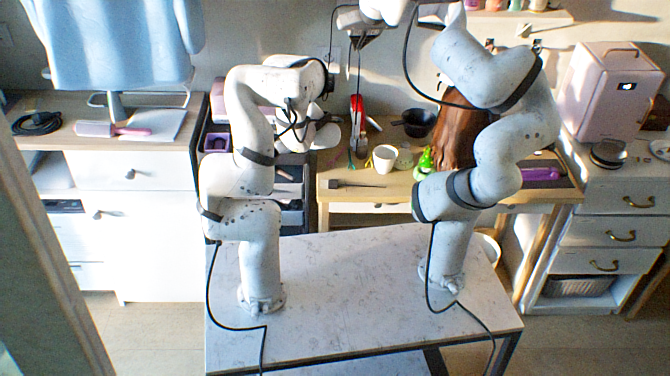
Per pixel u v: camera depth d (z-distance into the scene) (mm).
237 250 1485
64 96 1871
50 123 1718
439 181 1117
